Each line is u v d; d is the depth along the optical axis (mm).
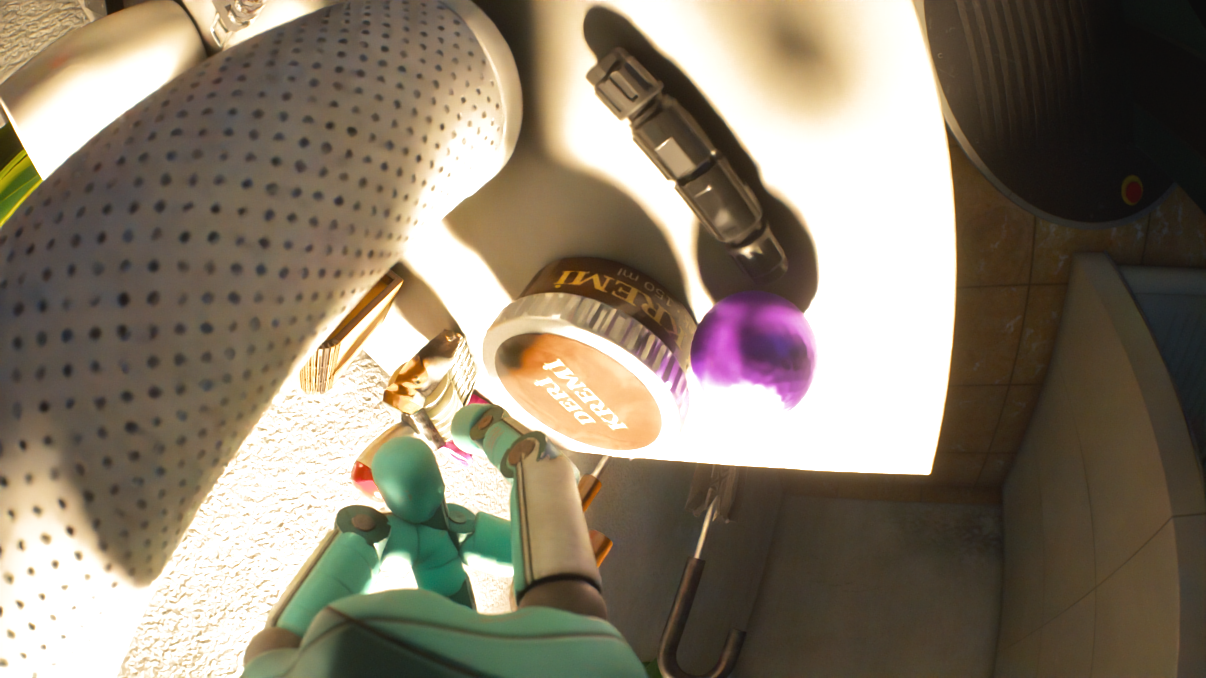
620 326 134
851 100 72
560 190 137
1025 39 168
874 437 157
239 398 61
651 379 135
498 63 82
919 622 928
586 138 116
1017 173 299
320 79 53
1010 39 184
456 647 57
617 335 132
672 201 122
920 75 57
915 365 120
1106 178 192
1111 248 335
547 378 163
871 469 174
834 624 1106
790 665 1101
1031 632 505
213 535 254
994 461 925
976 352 741
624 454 187
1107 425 338
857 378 139
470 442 163
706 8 71
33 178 76
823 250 109
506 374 175
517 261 175
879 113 71
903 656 894
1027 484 733
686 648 883
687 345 151
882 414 145
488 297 204
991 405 808
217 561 253
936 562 1007
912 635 917
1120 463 285
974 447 941
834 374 144
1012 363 688
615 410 160
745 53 76
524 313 140
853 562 1202
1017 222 480
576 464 584
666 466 778
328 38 54
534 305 141
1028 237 481
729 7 68
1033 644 473
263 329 57
